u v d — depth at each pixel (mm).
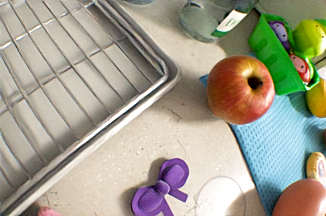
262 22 238
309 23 214
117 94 154
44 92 131
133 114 149
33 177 110
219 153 194
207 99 197
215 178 182
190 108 198
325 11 242
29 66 131
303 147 257
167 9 239
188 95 203
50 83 149
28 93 128
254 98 155
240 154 204
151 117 179
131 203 140
